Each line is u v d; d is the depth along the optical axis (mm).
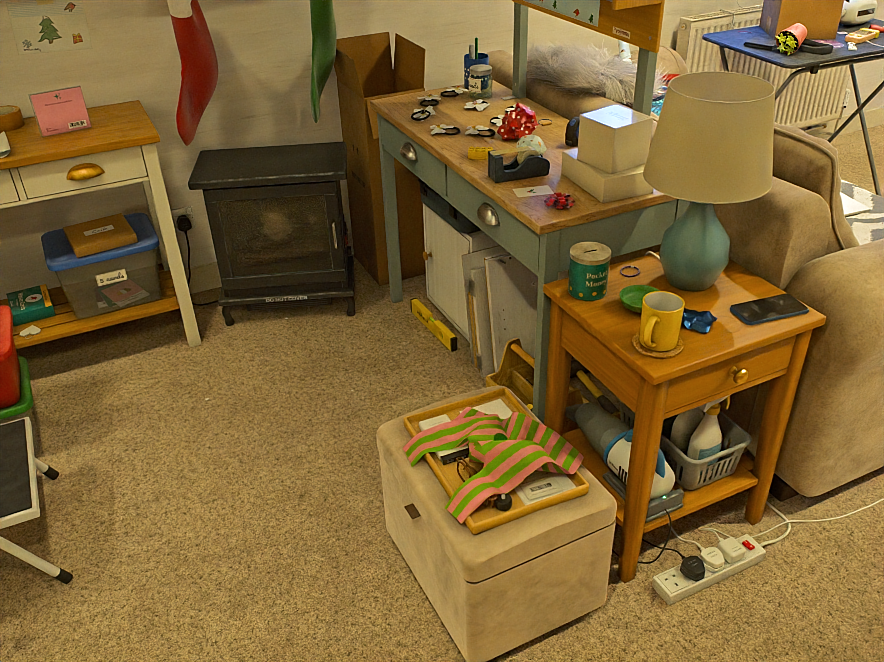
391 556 1992
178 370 2666
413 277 3134
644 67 1969
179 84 2703
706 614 1828
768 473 1950
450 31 3034
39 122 2348
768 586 1887
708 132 1549
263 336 2820
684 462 1886
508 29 3136
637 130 1864
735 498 2122
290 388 2568
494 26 3104
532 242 1896
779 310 1712
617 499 1913
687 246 1734
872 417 1951
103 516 2130
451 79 3133
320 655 1768
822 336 1779
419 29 2977
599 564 1707
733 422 1963
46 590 1934
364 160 2857
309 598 1894
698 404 1688
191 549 2028
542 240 1851
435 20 2987
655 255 1930
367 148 2794
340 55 2730
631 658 1741
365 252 3137
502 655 1756
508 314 2501
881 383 1889
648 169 1688
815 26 3063
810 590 1875
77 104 2379
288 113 2915
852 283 1739
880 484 2150
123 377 2641
